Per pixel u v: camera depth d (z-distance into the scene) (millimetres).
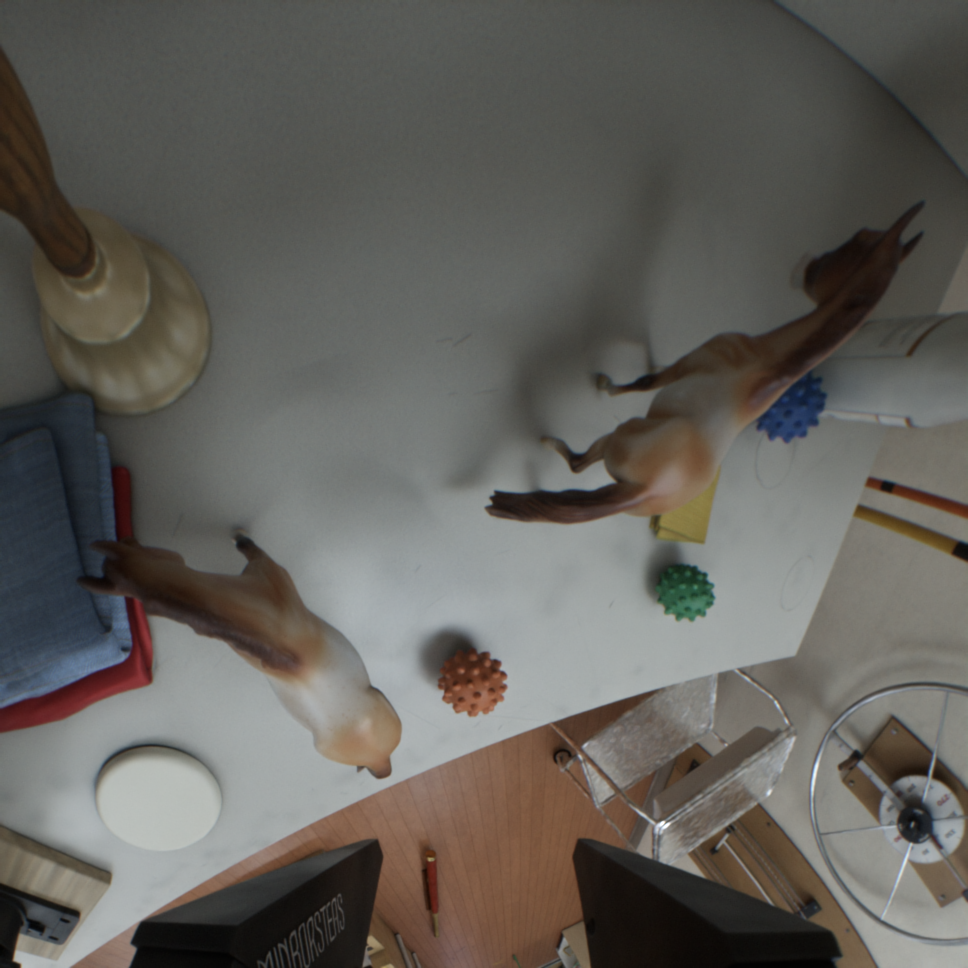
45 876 262
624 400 92
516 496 139
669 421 61
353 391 85
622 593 244
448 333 60
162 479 95
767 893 1468
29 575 88
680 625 283
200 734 251
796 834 1177
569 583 230
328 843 1633
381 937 2115
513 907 3024
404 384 85
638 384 69
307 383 75
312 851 1638
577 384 86
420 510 161
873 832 780
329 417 96
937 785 453
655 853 1083
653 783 2097
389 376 80
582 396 93
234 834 354
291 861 1641
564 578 225
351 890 109
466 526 177
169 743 244
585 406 100
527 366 78
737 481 135
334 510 149
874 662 519
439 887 2321
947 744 400
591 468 142
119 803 251
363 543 173
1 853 216
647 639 294
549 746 1558
